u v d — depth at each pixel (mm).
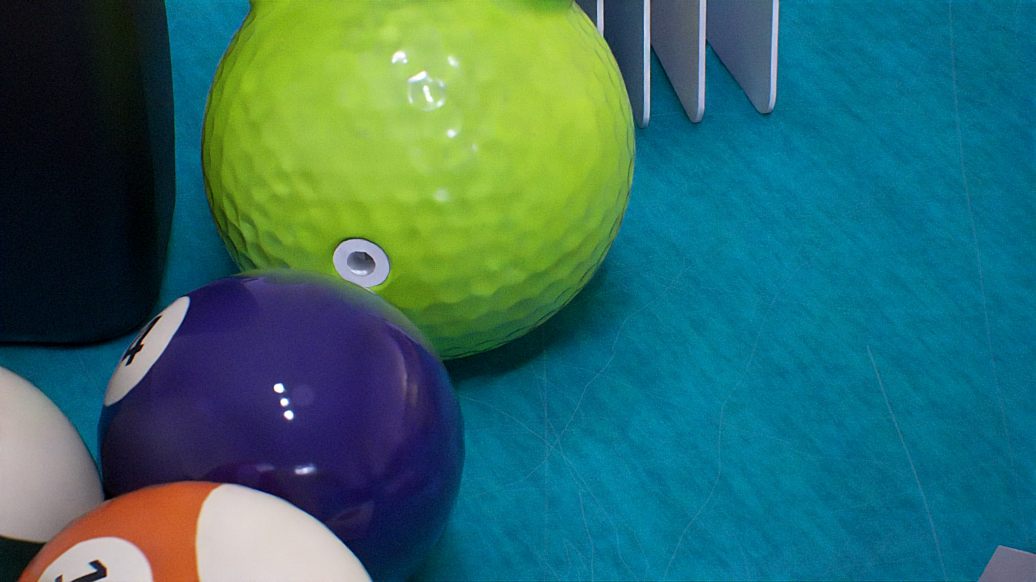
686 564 494
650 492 511
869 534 500
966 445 520
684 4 610
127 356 467
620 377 540
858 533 500
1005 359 543
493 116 502
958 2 661
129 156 531
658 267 571
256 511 417
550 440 524
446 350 526
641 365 543
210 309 460
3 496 436
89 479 453
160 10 549
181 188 600
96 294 542
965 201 589
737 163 604
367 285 509
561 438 525
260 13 523
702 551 497
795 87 630
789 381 538
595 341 550
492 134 502
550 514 506
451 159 500
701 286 565
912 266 570
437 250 504
